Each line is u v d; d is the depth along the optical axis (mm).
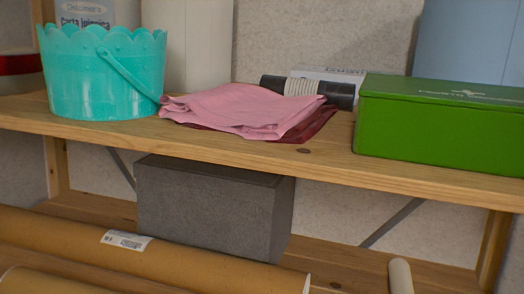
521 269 927
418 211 957
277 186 799
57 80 565
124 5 913
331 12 892
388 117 483
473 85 580
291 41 933
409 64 877
